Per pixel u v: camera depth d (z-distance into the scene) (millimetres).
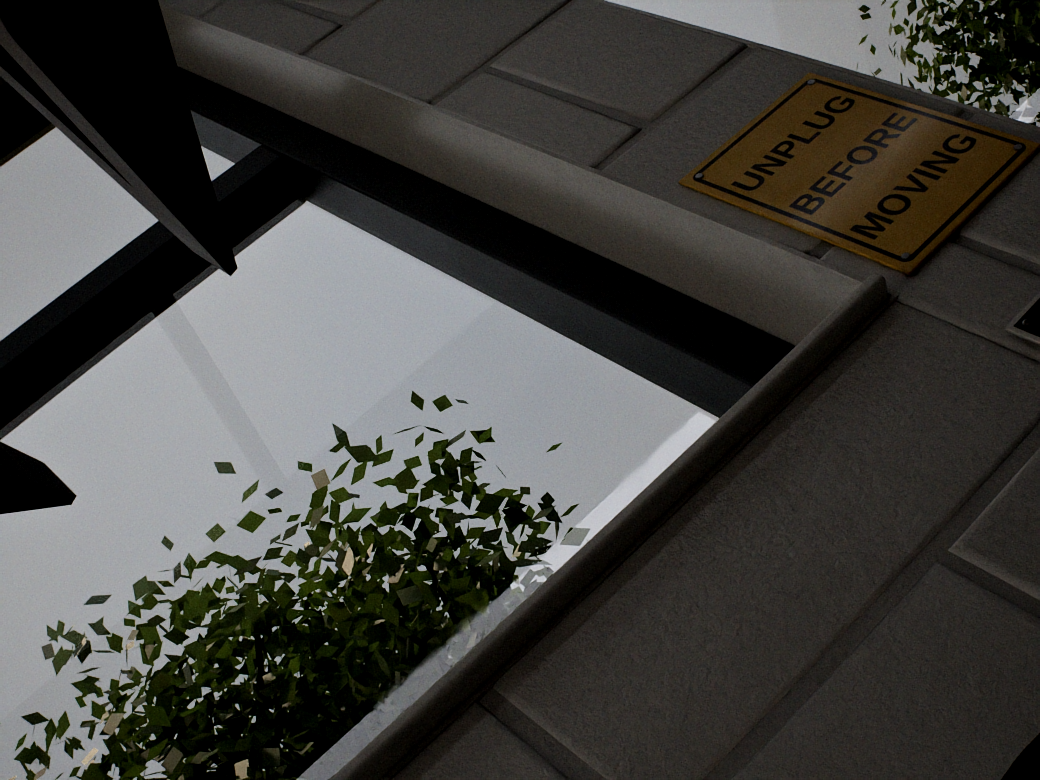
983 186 981
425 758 793
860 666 749
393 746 787
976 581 766
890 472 836
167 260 1474
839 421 877
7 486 181
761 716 748
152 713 5108
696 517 858
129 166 170
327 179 1465
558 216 1240
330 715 5761
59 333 1423
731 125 1130
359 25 1457
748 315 1104
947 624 750
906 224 978
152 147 172
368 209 1432
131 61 162
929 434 847
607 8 1324
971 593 759
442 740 798
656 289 1173
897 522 809
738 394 1089
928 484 821
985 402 851
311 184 1513
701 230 1073
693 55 1220
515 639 820
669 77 1206
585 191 1172
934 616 756
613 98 1209
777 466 866
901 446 847
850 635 767
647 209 1114
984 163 998
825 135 1077
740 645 783
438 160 1353
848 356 913
